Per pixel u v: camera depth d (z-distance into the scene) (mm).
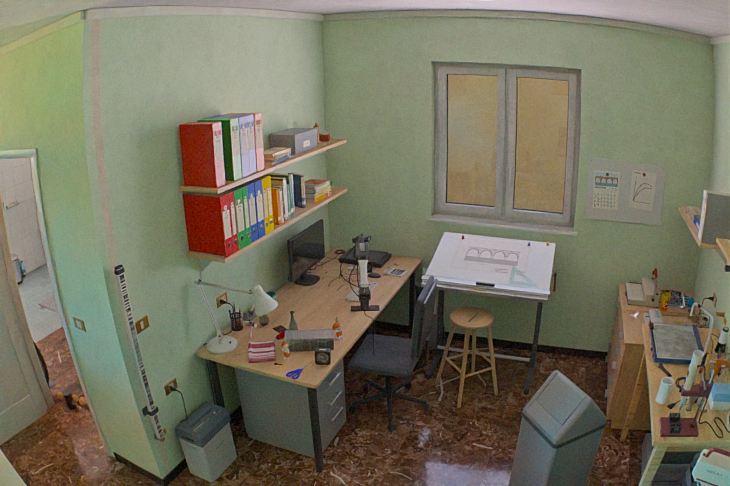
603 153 3812
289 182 3615
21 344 3179
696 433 1889
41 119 2358
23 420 3117
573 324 4290
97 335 2637
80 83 2156
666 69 3407
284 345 3069
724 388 2040
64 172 2368
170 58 2726
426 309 3365
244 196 3093
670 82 3425
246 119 3042
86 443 3154
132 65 2456
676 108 3464
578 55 3667
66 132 2284
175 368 3026
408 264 4511
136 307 2688
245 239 3147
